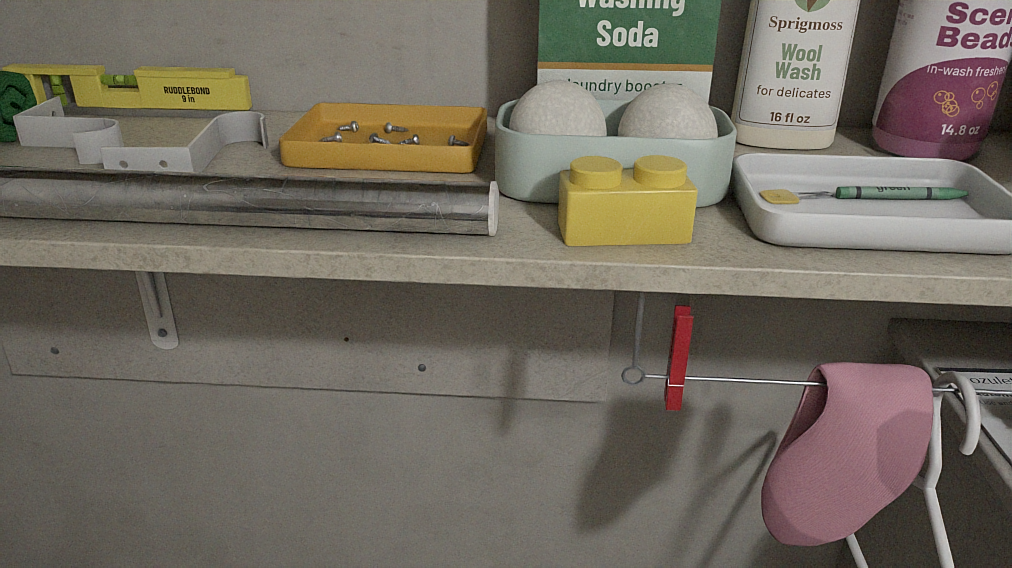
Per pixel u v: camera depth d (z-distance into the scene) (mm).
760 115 640
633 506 946
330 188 484
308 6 697
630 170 500
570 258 468
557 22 595
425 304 811
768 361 838
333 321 828
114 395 919
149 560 1047
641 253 475
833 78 620
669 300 812
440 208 478
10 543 1049
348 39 709
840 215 470
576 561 996
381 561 1019
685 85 614
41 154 623
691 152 516
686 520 951
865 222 470
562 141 518
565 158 523
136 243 480
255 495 979
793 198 540
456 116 682
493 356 836
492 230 484
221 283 816
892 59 621
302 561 1029
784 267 461
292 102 739
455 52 708
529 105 538
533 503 955
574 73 612
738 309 811
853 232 474
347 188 483
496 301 804
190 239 486
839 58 613
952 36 576
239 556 1032
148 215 494
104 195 490
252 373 867
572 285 472
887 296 462
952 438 704
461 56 709
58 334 860
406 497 964
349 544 1008
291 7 699
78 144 597
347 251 474
